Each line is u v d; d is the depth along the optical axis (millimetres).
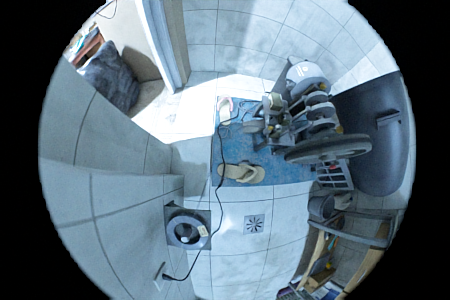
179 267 331
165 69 535
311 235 626
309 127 329
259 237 604
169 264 252
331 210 529
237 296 393
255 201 667
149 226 221
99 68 223
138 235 160
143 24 181
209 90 826
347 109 288
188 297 236
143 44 403
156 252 206
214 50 655
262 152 602
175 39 406
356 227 330
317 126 304
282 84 614
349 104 262
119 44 292
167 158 603
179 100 777
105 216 86
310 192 724
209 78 860
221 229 599
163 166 548
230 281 466
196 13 322
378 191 149
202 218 348
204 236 307
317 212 554
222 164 548
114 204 118
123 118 230
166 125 718
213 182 536
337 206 544
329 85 279
